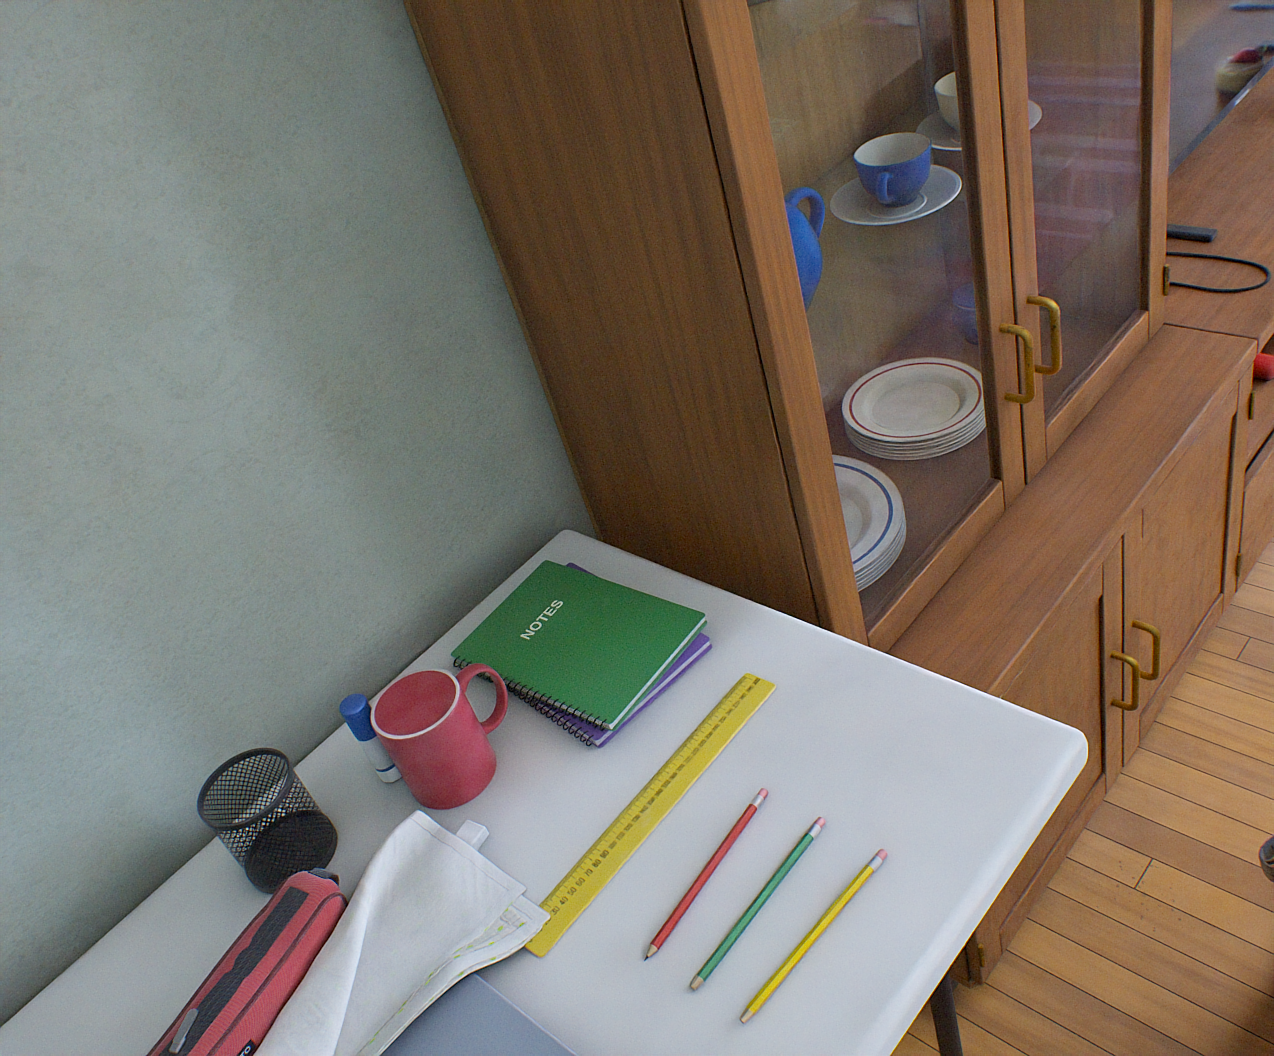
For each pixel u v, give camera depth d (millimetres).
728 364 1040
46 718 973
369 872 965
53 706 975
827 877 898
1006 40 1126
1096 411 1527
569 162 1012
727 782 990
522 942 912
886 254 1674
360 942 922
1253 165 1899
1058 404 1473
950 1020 1231
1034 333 1345
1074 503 1407
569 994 877
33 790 982
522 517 1309
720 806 973
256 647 1103
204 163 941
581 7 892
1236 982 1493
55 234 875
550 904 938
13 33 819
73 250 887
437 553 1233
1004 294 1266
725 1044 818
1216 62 1834
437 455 1197
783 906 889
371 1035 876
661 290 1038
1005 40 1125
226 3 919
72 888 1033
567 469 1340
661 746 1038
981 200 1176
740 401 1062
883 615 1273
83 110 866
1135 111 1457
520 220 1111
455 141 1102
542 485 1318
